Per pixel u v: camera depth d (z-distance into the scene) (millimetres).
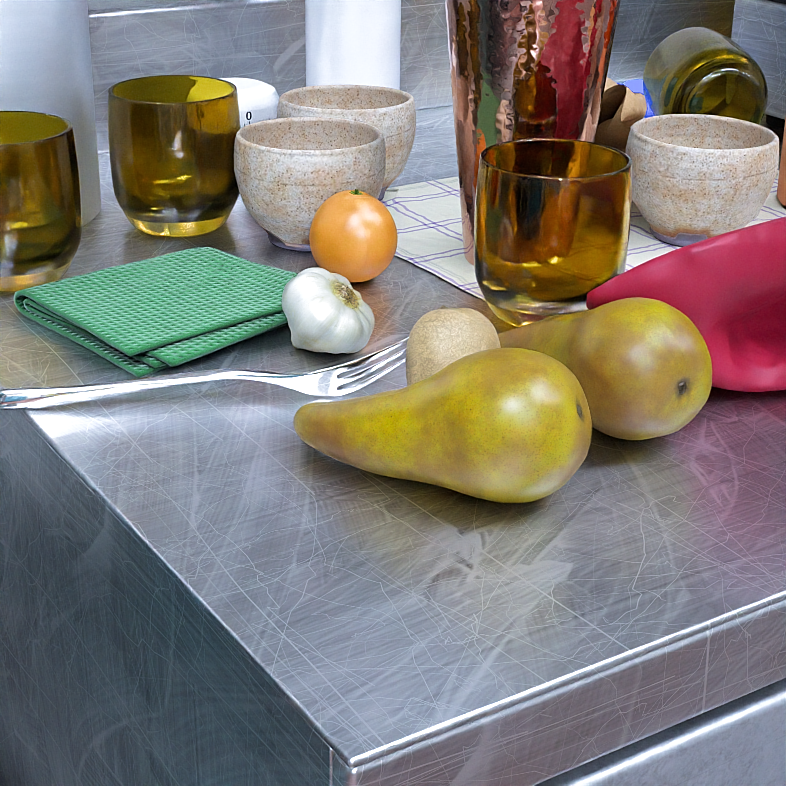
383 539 562
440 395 572
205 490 596
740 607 522
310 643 498
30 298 759
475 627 508
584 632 506
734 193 845
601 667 490
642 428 614
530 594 528
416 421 577
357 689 474
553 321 664
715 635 518
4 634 789
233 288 777
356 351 721
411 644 498
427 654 493
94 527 608
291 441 638
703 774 544
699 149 836
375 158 847
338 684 477
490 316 777
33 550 703
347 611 516
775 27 1115
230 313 742
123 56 1042
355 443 596
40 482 662
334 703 467
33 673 753
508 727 475
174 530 566
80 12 864
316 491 597
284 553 552
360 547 556
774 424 660
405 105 924
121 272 793
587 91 785
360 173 839
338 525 571
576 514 582
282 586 530
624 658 495
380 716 461
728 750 548
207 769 557
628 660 497
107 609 622
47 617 707
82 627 660
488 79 778
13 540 731
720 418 665
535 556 552
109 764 670
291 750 478
